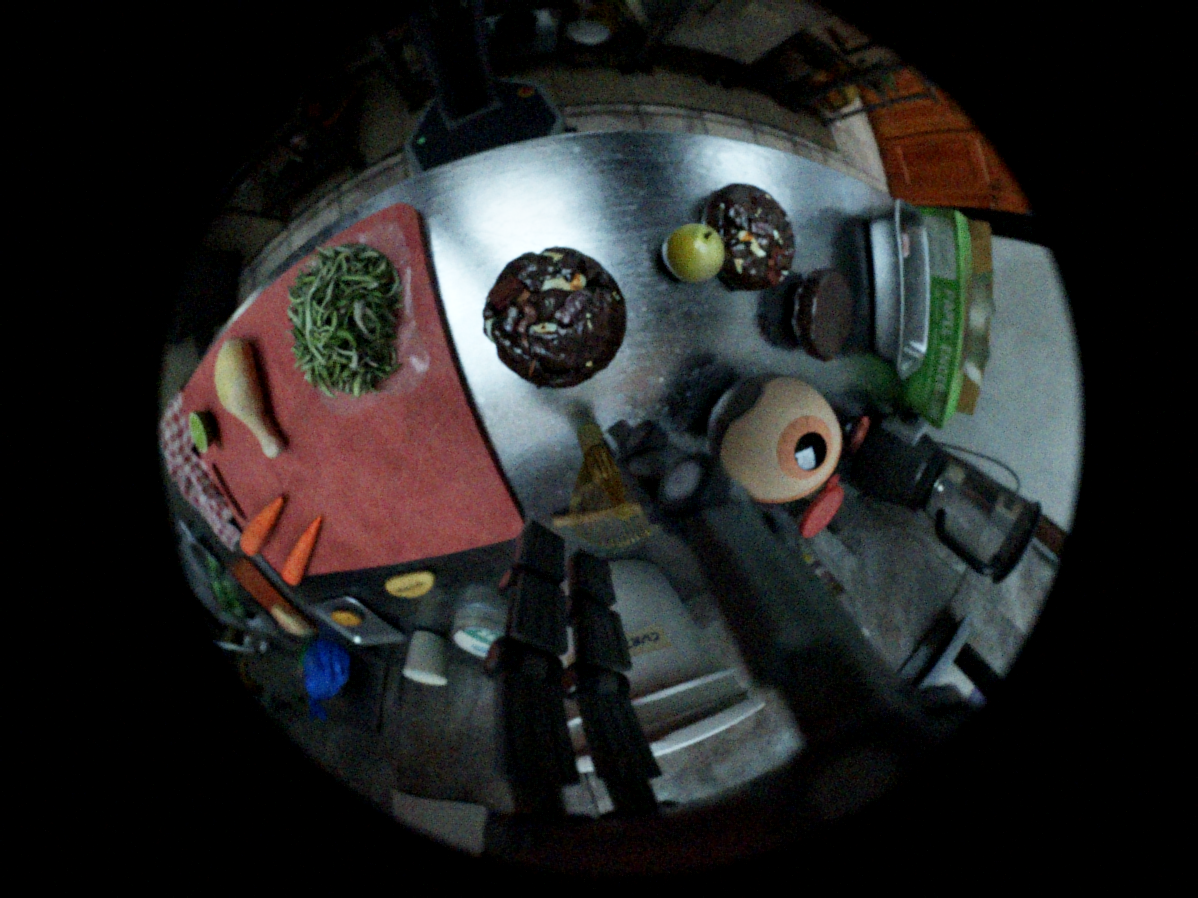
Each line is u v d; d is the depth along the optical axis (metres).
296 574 0.150
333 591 0.213
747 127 0.827
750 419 0.189
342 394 0.148
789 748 0.145
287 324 0.109
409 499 0.196
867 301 0.283
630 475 0.074
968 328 0.229
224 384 0.066
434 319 0.157
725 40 0.339
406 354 0.158
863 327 0.297
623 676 0.072
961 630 0.121
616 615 0.096
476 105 0.393
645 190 0.171
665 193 0.176
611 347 0.187
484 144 0.495
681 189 0.177
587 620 0.085
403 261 0.134
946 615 0.173
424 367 0.166
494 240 0.159
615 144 0.149
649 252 0.193
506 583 0.085
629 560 0.310
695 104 0.737
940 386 0.297
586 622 0.084
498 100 0.425
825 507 0.283
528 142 0.133
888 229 0.197
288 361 0.118
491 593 0.280
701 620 0.377
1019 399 0.175
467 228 0.149
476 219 0.148
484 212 0.148
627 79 0.626
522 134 0.513
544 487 0.244
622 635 0.087
